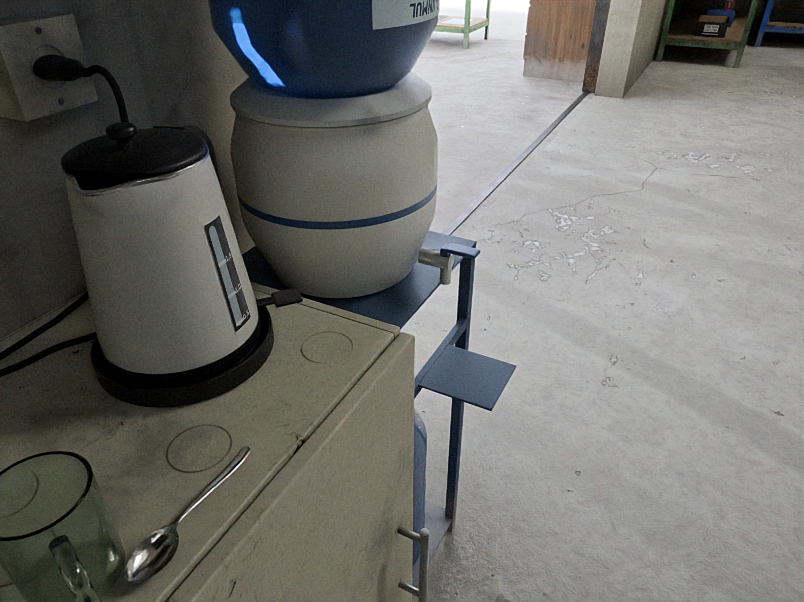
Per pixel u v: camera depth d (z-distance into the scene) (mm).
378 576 763
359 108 664
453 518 1334
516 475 1491
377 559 741
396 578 840
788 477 1476
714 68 5018
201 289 529
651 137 3588
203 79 813
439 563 1296
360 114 662
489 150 3434
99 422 544
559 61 4682
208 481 487
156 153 487
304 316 680
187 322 532
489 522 1379
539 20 4600
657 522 1374
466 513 1400
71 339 638
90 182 546
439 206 2812
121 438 528
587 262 2362
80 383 589
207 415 550
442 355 936
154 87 746
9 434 533
